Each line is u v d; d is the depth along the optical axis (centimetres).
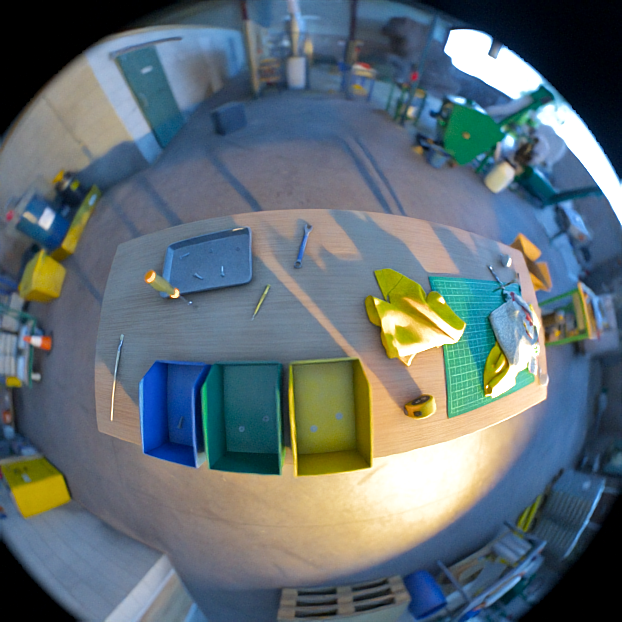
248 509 118.2
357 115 201.1
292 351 52.6
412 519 112.0
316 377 51.0
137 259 58.9
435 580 76.8
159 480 120.8
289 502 119.4
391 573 98.1
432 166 175.3
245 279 56.0
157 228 160.0
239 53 236.1
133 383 51.5
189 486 120.9
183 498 118.6
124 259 59.3
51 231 115.3
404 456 123.6
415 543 105.5
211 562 104.5
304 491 121.0
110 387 51.2
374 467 123.0
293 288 55.4
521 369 46.8
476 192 170.8
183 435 48.6
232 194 163.5
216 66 186.4
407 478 120.1
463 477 116.3
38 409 126.3
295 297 55.0
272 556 108.4
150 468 122.6
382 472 122.1
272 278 56.0
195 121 211.4
